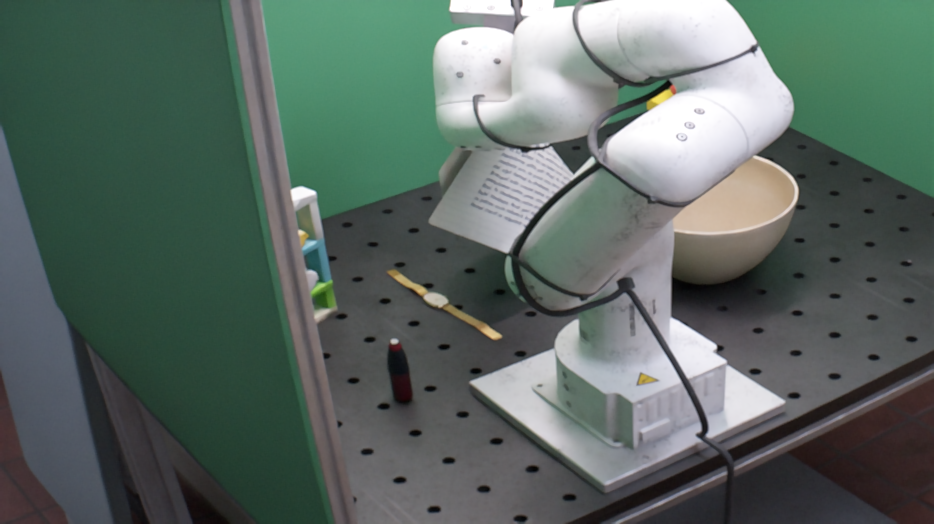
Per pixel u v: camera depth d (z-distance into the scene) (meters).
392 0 1.787
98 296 1.495
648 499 1.440
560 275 1.289
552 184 1.680
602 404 1.444
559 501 1.408
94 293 1.504
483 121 1.357
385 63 1.819
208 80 1.011
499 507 1.400
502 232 1.640
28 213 1.608
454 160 1.591
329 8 1.741
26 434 2.259
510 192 1.635
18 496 2.478
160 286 1.294
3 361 2.210
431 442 1.487
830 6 1.922
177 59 1.044
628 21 1.268
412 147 1.896
